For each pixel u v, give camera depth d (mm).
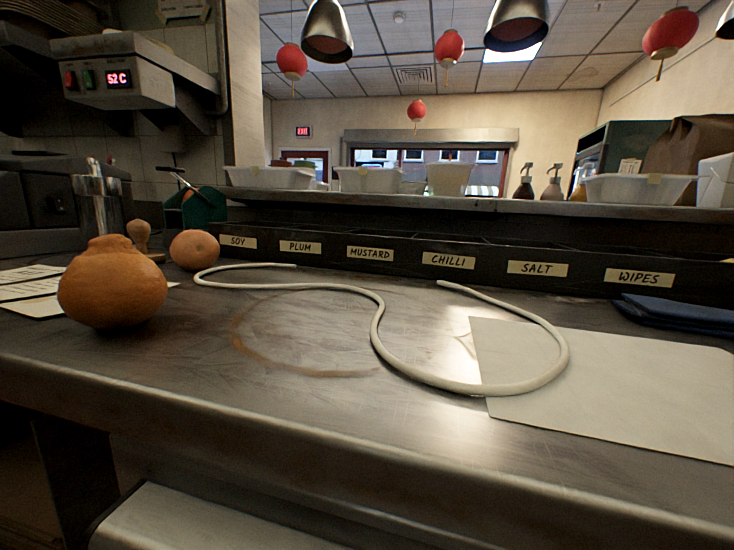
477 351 238
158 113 865
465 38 3151
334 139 5233
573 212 554
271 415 156
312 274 475
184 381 181
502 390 178
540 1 638
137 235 465
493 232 740
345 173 694
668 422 165
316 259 518
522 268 438
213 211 688
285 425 151
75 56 640
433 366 213
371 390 181
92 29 778
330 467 145
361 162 5091
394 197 628
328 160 5332
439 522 138
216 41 817
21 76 907
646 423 163
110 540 155
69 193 549
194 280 388
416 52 3477
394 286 428
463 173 650
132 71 620
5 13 708
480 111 4586
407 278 483
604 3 2534
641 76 3329
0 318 252
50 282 357
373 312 316
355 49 3492
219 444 161
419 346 243
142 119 933
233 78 843
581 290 426
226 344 228
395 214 805
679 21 1984
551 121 4391
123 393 173
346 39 778
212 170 912
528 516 125
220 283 367
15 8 649
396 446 140
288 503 157
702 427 162
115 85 634
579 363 227
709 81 2416
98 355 204
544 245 565
